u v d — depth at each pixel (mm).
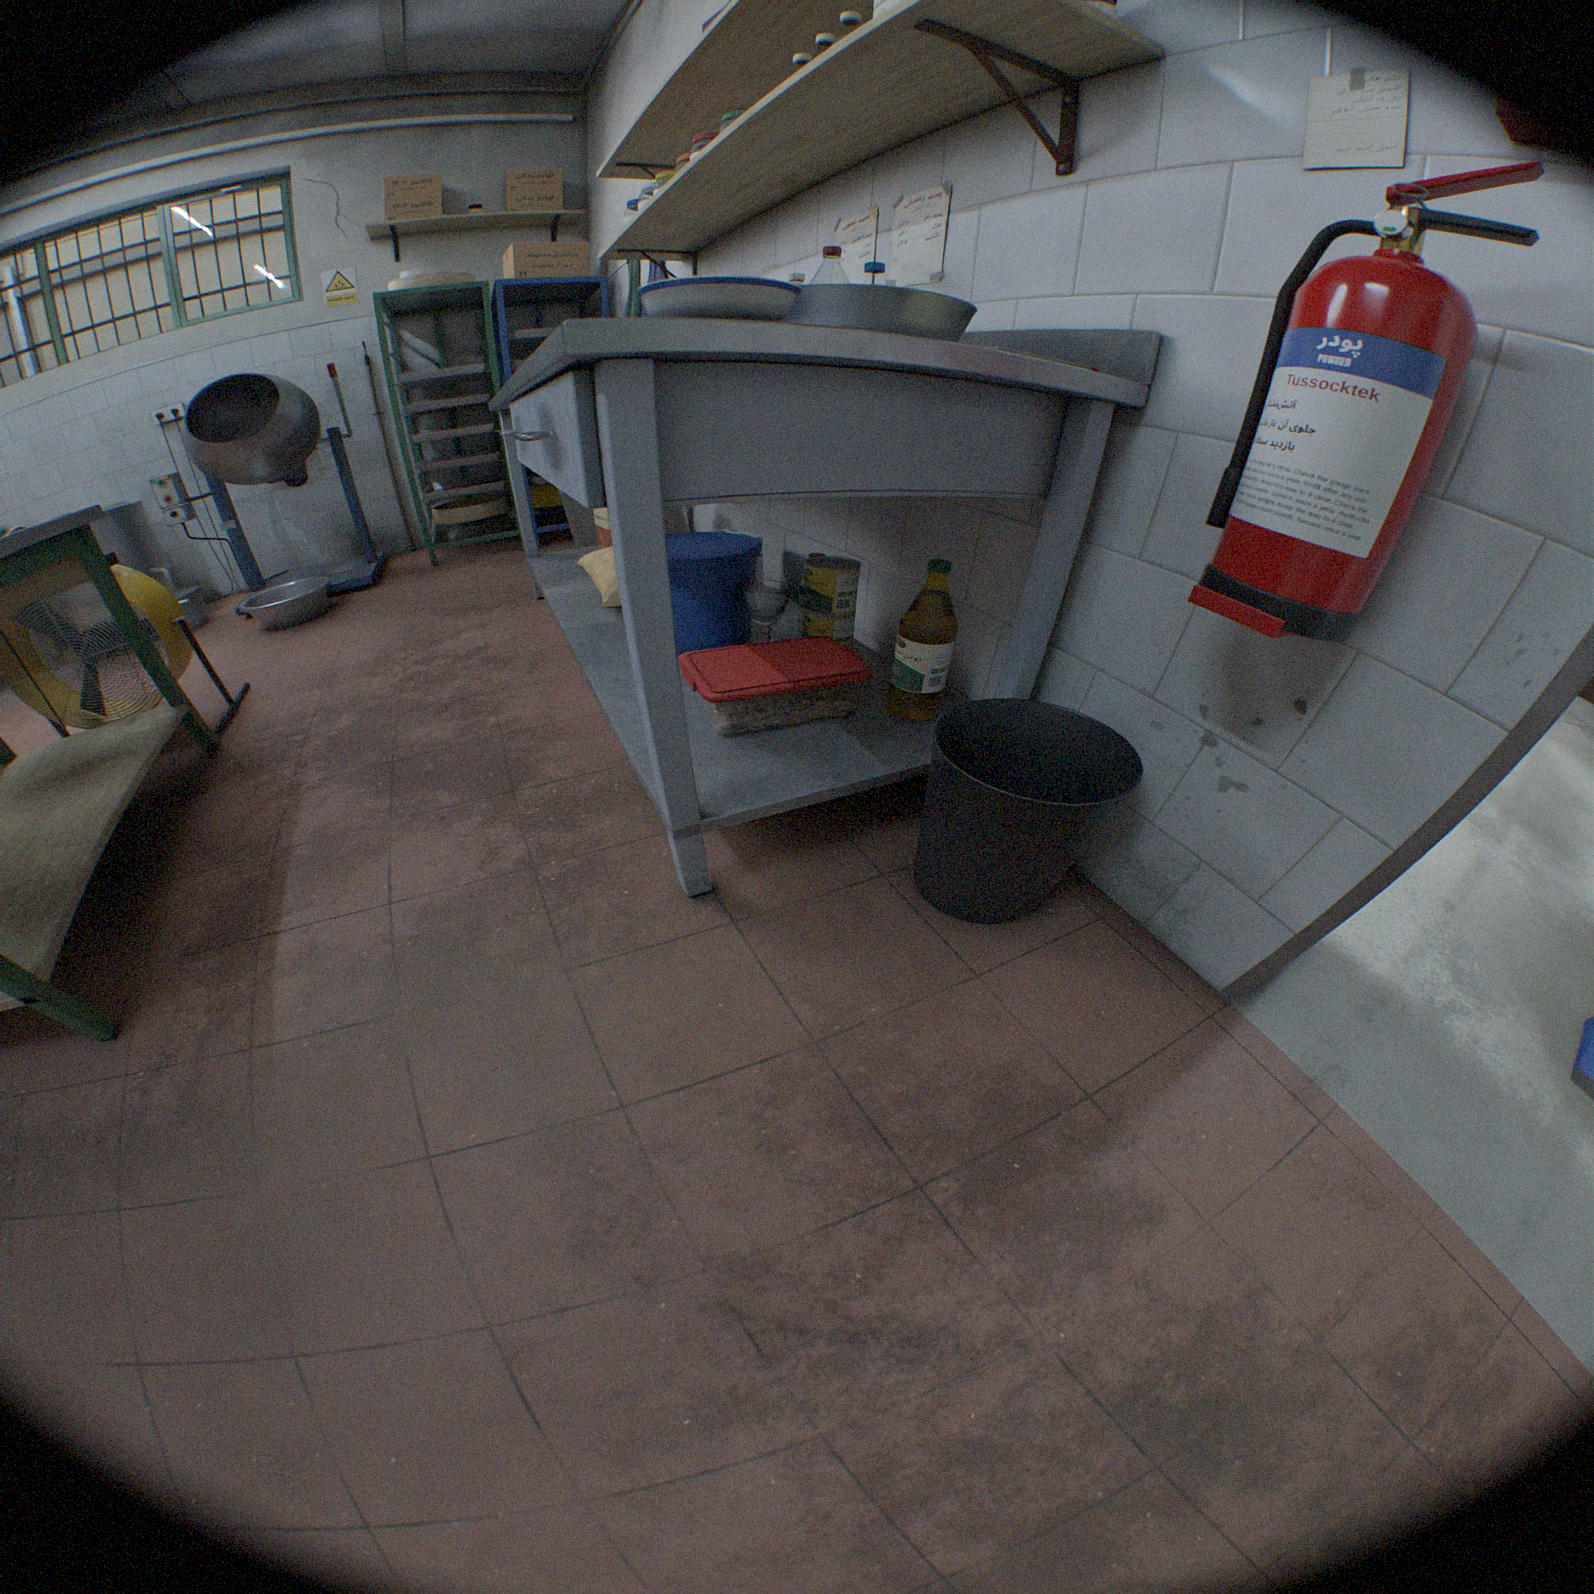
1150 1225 491
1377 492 300
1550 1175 402
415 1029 681
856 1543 191
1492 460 273
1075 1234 493
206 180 796
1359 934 839
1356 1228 434
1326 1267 401
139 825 954
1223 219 311
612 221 1561
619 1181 546
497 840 992
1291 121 172
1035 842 694
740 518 1647
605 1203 521
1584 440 198
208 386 1295
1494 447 266
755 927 867
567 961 798
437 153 1206
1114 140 310
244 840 947
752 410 454
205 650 1774
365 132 958
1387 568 406
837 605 1088
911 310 484
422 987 737
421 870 922
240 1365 255
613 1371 355
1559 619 284
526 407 687
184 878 849
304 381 1873
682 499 499
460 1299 399
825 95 361
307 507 2363
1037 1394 334
